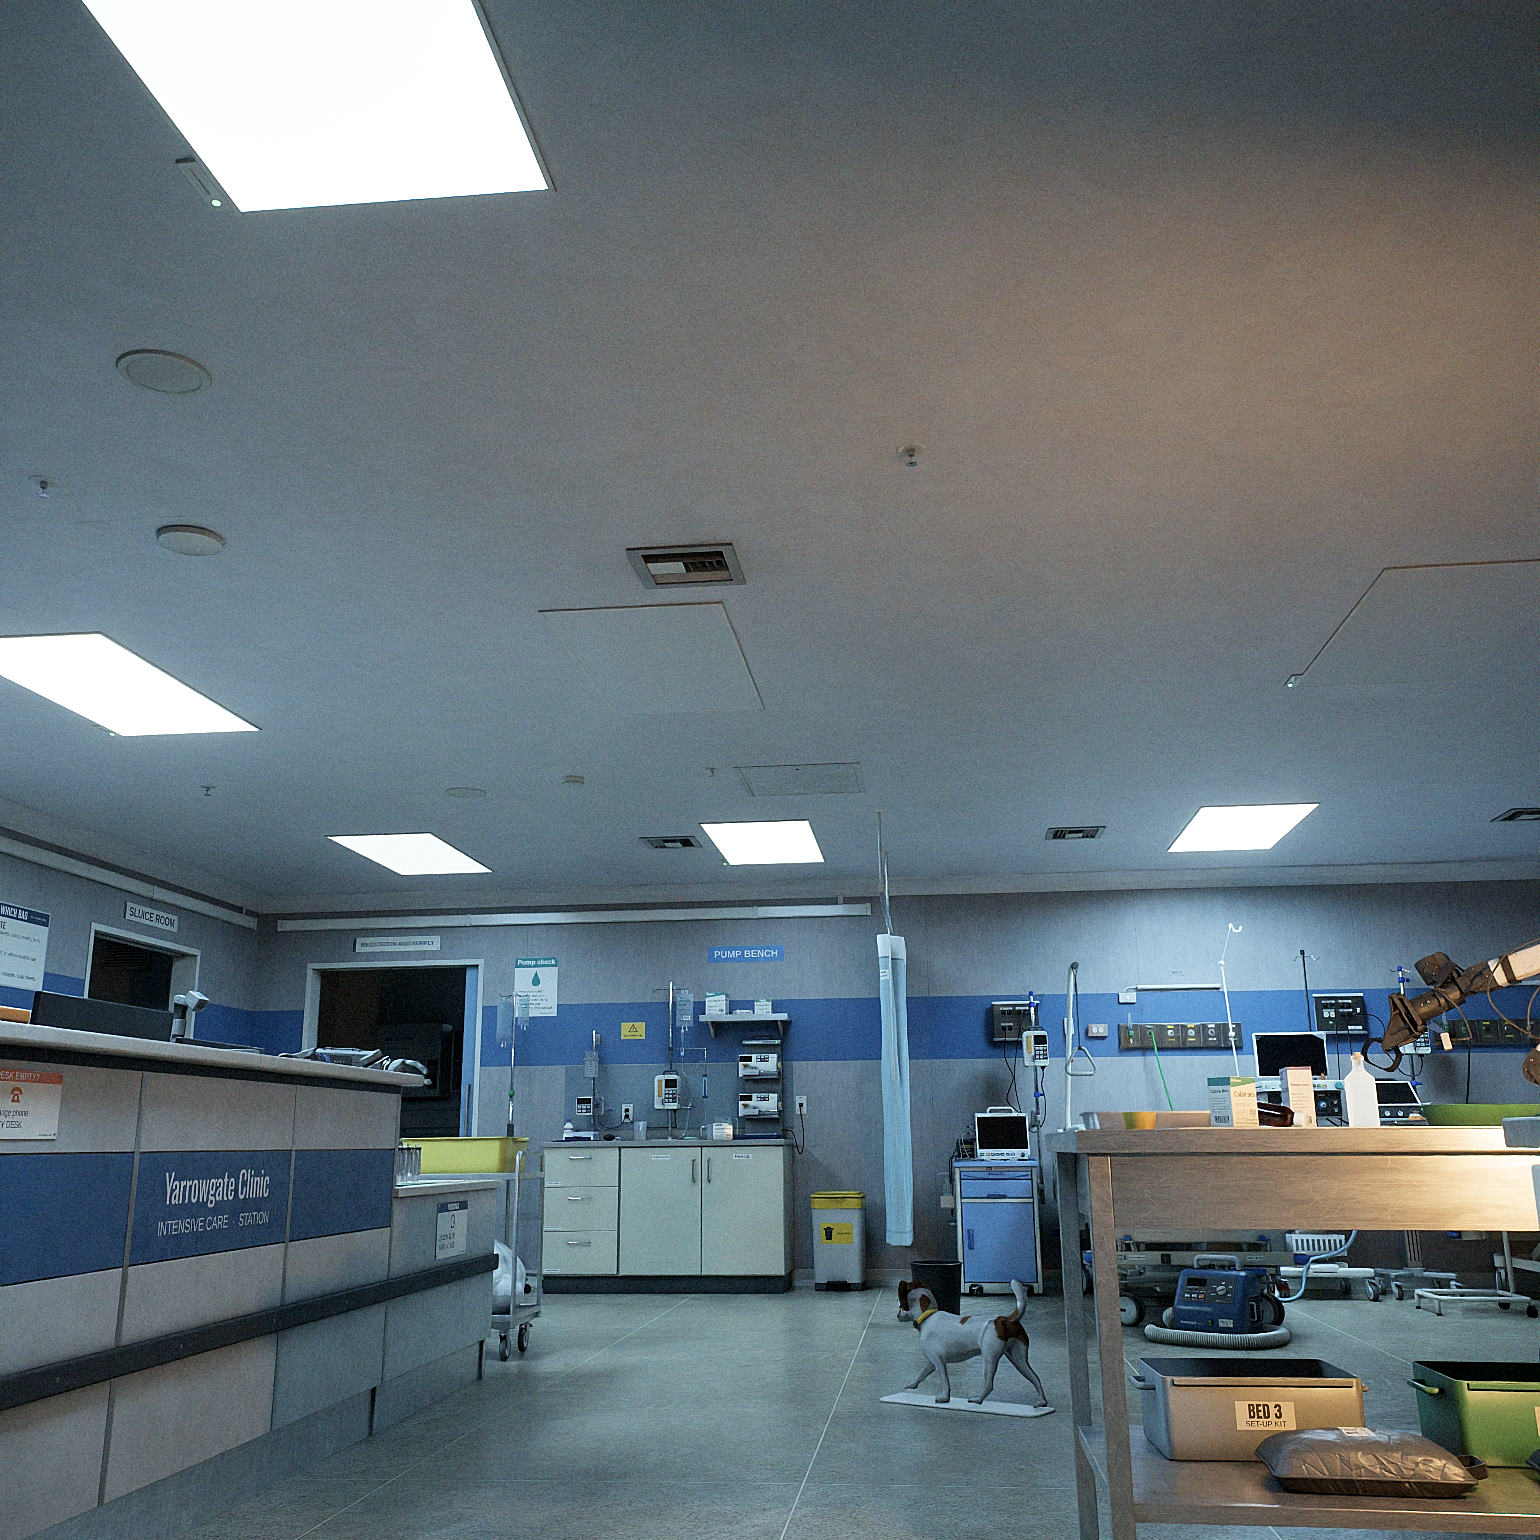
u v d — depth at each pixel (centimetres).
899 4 234.5
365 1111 462.4
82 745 652.3
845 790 746.2
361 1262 455.5
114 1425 319.8
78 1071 310.0
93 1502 311.5
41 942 789.6
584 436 373.7
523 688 577.3
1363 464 394.3
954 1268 732.1
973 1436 452.9
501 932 1023.1
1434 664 557.5
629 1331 718.5
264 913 1044.6
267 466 388.9
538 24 237.9
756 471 393.8
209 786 725.5
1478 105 259.5
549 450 381.0
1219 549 449.1
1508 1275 782.9
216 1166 367.0
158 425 366.9
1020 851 908.8
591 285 308.7
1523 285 313.6
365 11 234.1
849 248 296.9
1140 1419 479.7
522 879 986.6
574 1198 912.4
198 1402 355.2
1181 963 966.7
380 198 279.2
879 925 994.8
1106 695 593.9
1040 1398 493.4
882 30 239.8
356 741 649.9
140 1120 332.8
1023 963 978.1
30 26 238.5
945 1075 966.2
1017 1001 965.7
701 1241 957.4
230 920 992.7
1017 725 635.1
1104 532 435.6
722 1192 906.9
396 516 419.9
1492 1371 307.9
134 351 332.8
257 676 560.0
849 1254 910.2
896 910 996.0
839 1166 959.8
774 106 256.7
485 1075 1000.2
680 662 545.7
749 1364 605.4
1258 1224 259.7
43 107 256.6
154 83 249.7
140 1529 334.5
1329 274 308.2
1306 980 926.6
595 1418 489.0
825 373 344.4
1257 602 493.5
